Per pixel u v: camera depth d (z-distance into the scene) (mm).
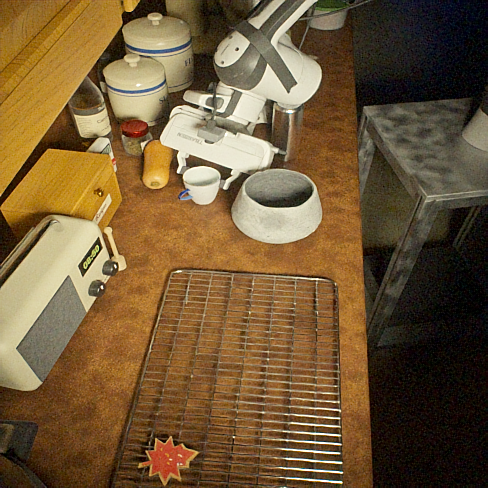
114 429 692
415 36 3583
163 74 1140
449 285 1690
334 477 651
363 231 2208
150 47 1209
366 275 1778
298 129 1054
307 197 942
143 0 1631
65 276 709
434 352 1787
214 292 838
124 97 1136
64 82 414
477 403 1654
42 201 835
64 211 819
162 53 1222
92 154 926
